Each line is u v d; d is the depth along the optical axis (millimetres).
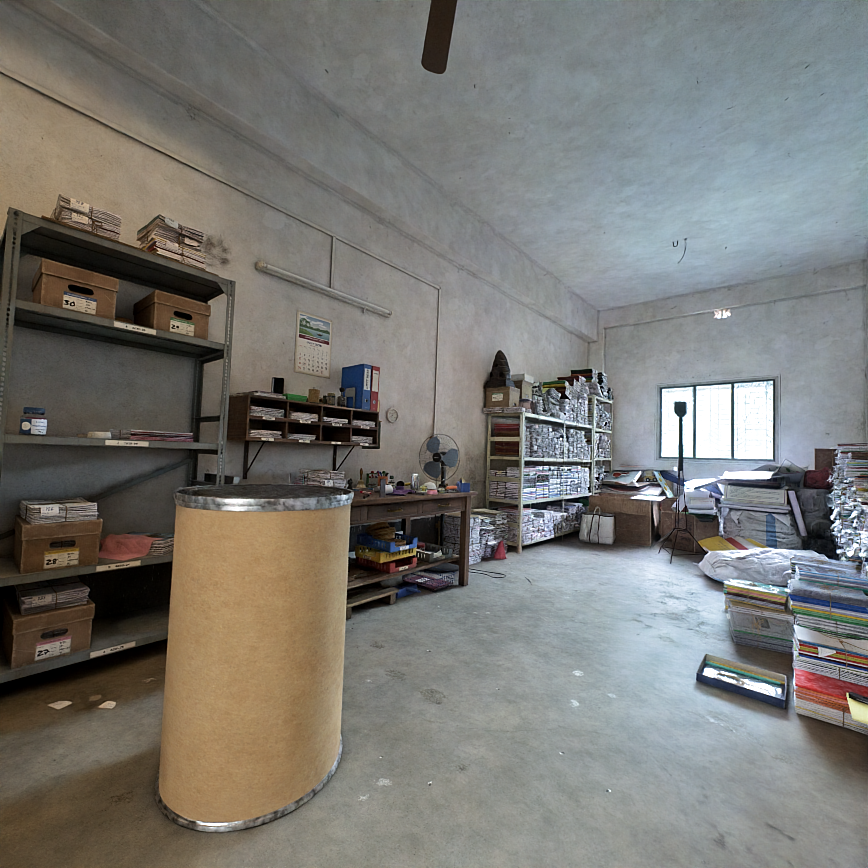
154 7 2327
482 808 1263
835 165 3656
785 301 5790
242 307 2844
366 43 2714
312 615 1289
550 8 2464
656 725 1692
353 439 3167
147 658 2079
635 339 7034
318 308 3294
